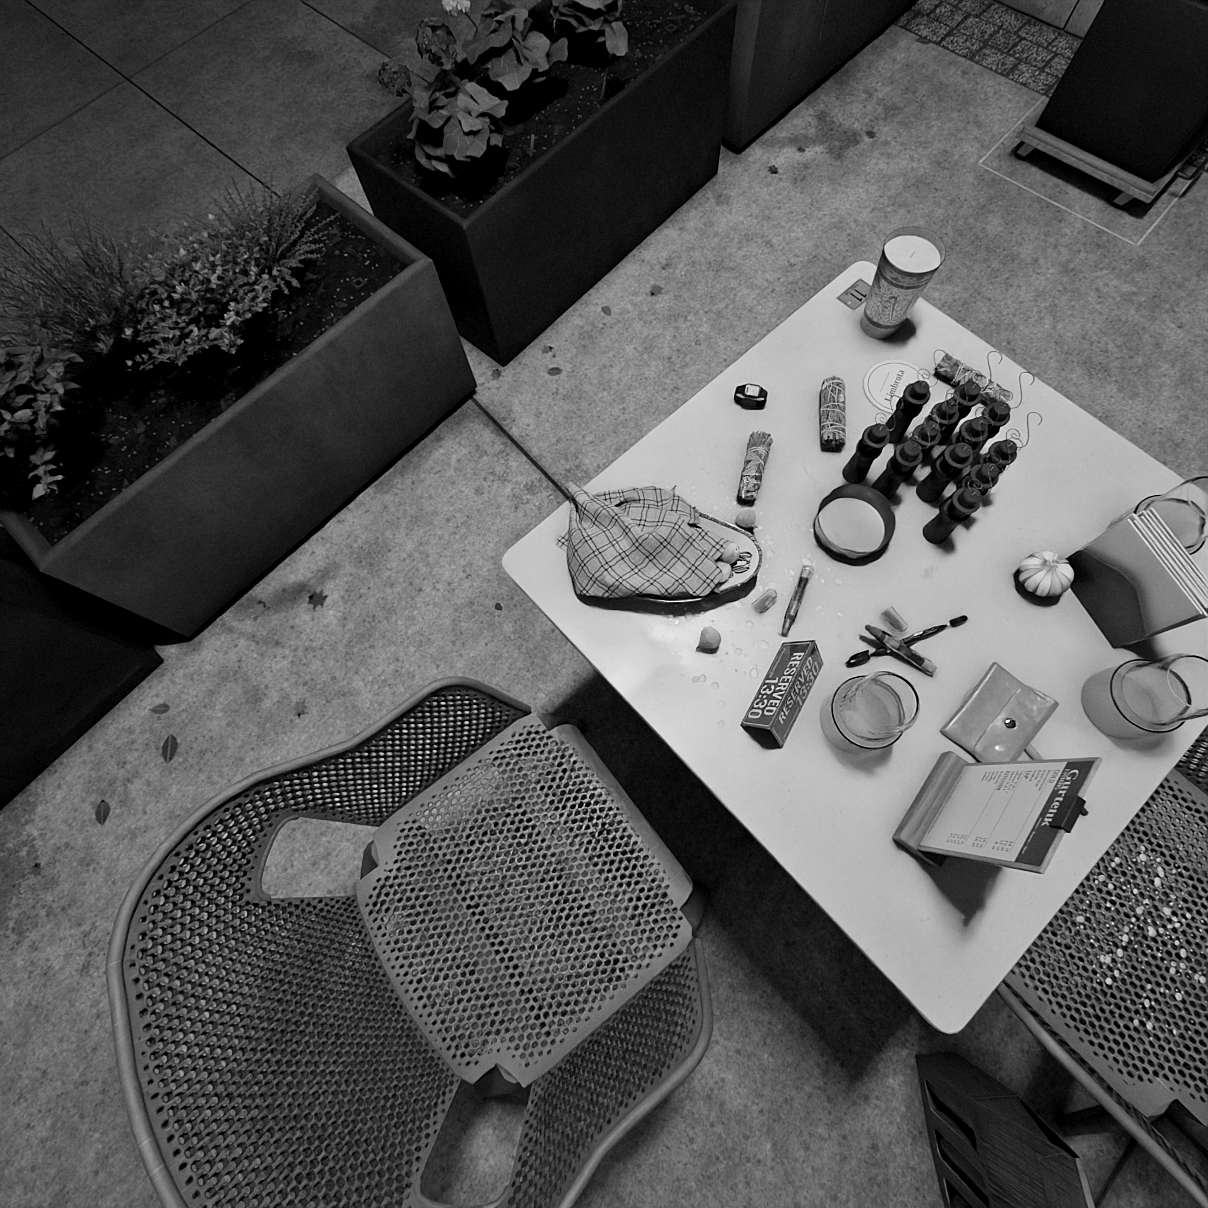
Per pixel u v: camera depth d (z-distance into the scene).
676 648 0.813
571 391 1.840
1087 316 1.857
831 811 0.741
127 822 1.490
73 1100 1.310
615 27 1.471
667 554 0.796
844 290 0.990
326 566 1.687
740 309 1.914
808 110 2.180
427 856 1.025
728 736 0.774
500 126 1.450
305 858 1.449
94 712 1.542
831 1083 1.272
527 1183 1.237
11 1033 1.355
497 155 1.569
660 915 0.976
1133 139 1.827
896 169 2.076
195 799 1.501
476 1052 0.925
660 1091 0.729
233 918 0.805
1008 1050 1.279
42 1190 1.262
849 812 0.740
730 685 0.794
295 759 0.833
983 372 0.931
